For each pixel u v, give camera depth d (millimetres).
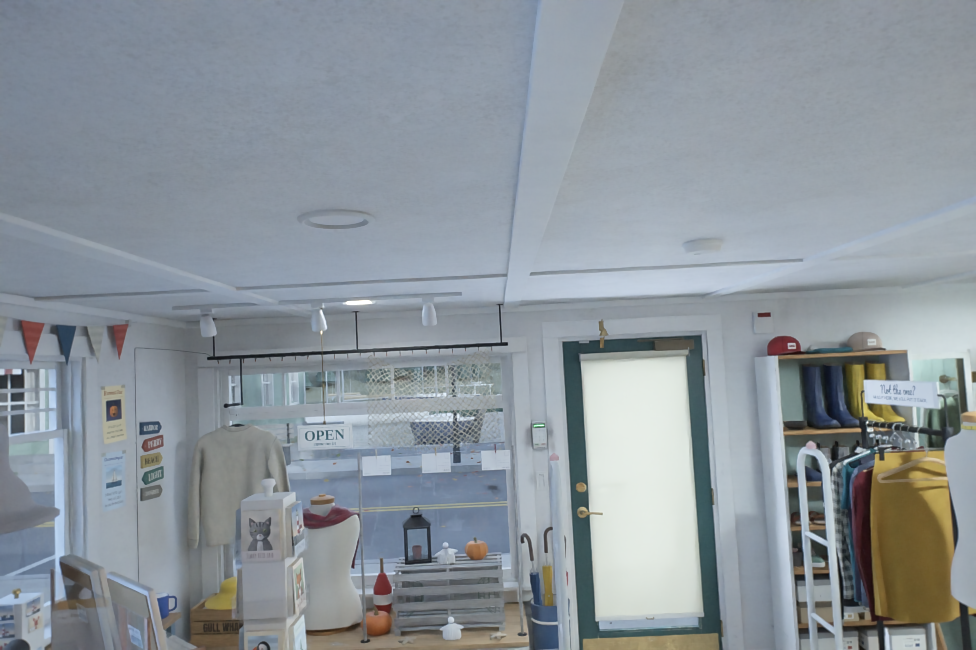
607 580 4291
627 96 1065
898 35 904
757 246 2552
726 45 909
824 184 1674
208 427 4387
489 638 3728
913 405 3087
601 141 1273
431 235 2059
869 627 4016
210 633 3829
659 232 2186
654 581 4287
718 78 1014
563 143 1220
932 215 2068
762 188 1684
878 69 1010
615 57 928
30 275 2418
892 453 3095
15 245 1919
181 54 861
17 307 2900
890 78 1045
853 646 3967
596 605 4283
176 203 1561
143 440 3873
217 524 4100
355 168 1364
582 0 747
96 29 792
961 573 2623
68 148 1174
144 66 888
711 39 890
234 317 4309
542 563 4319
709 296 4256
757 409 4357
